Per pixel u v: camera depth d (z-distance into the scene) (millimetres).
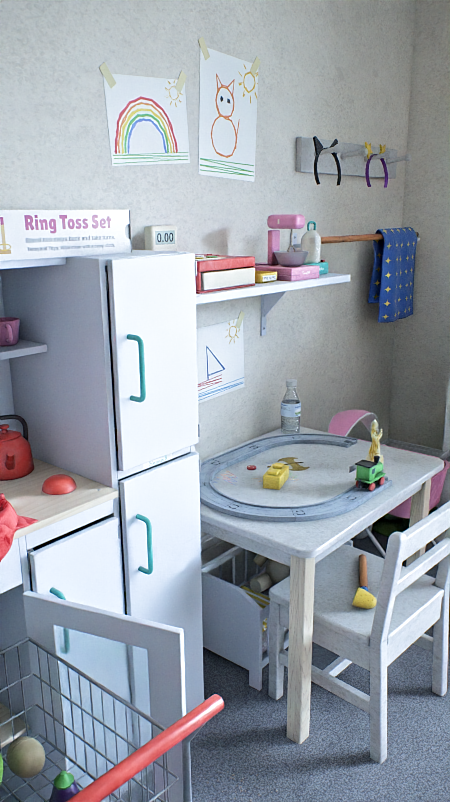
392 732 1407
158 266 1074
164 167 1459
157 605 1221
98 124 1309
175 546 1230
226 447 1805
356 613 1357
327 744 1377
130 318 1048
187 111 1481
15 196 1202
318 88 1834
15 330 1116
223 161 1596
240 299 1739
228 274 1377
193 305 1152
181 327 1139
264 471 1596
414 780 1288
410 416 2485
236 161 1631
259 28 1611
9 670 1092
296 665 1331
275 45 1666
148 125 1403
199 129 1517
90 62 1271
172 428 1167
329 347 2120
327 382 2149
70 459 1162
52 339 1118
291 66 1728
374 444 1587
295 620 1306
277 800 1246
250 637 1511
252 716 1455
